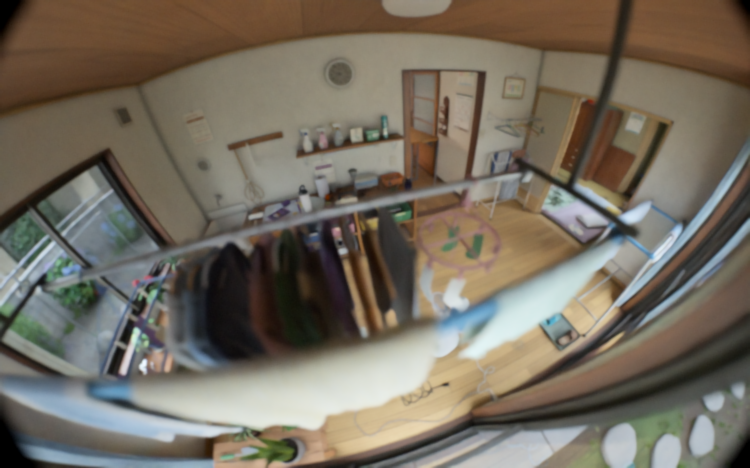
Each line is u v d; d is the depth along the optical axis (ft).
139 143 4.066
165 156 5.146
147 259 1.531
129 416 0.814
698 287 0.806
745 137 1.689
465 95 8.464
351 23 4.057
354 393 1.227
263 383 0.798
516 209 10.301
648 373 0.838
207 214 7.022
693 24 0.917
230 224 7.479
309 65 5.265
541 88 7.323
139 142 4.066
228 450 2.704
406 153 8.501
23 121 1.156
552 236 8.548
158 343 2.539
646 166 10.090
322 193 7.503
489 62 6.456
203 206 6.788
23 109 1.101
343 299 1.790
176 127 4.979
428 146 13.030
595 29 2.647
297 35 4.466
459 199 11.311
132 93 3.690
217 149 5.849
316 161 7.192
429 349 0.965
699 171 3.025
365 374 0.976
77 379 0.586
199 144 5.546
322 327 2.169
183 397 0.713
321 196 7.598
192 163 5.794
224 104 5.151
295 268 2.356
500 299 1.050
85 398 0.551
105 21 0.938
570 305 5.912
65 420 1.018
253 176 6.801
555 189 11.291
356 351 0.893
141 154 4.139
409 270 2.094
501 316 1.058
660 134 8.561
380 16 3.657
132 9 1.020
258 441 2.929
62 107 1.841
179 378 0.742
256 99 5.389
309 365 0.850
